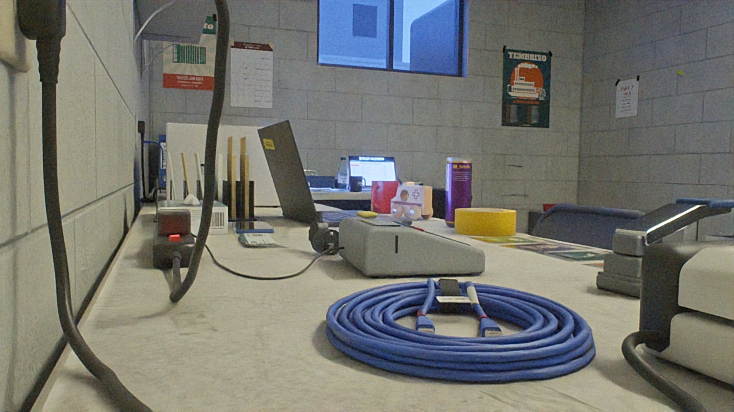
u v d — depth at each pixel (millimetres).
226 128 1738
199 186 1286
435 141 4289
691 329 337
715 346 323
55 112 346
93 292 734
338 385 319
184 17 2105
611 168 4413
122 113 1267
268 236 981
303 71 3911
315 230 825
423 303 482
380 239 630
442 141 4309
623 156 4298
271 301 520
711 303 325
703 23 3658
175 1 1789
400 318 467
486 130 4435
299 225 1243
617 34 4350
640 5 4139
